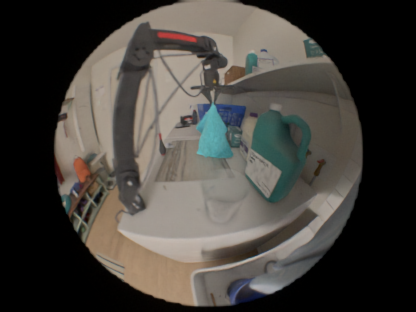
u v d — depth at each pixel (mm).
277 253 314
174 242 176
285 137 234
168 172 381
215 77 303
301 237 225
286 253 257
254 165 311
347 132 133
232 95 1286
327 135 246
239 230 191
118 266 291
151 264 495
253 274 240
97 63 548
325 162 259
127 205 181
